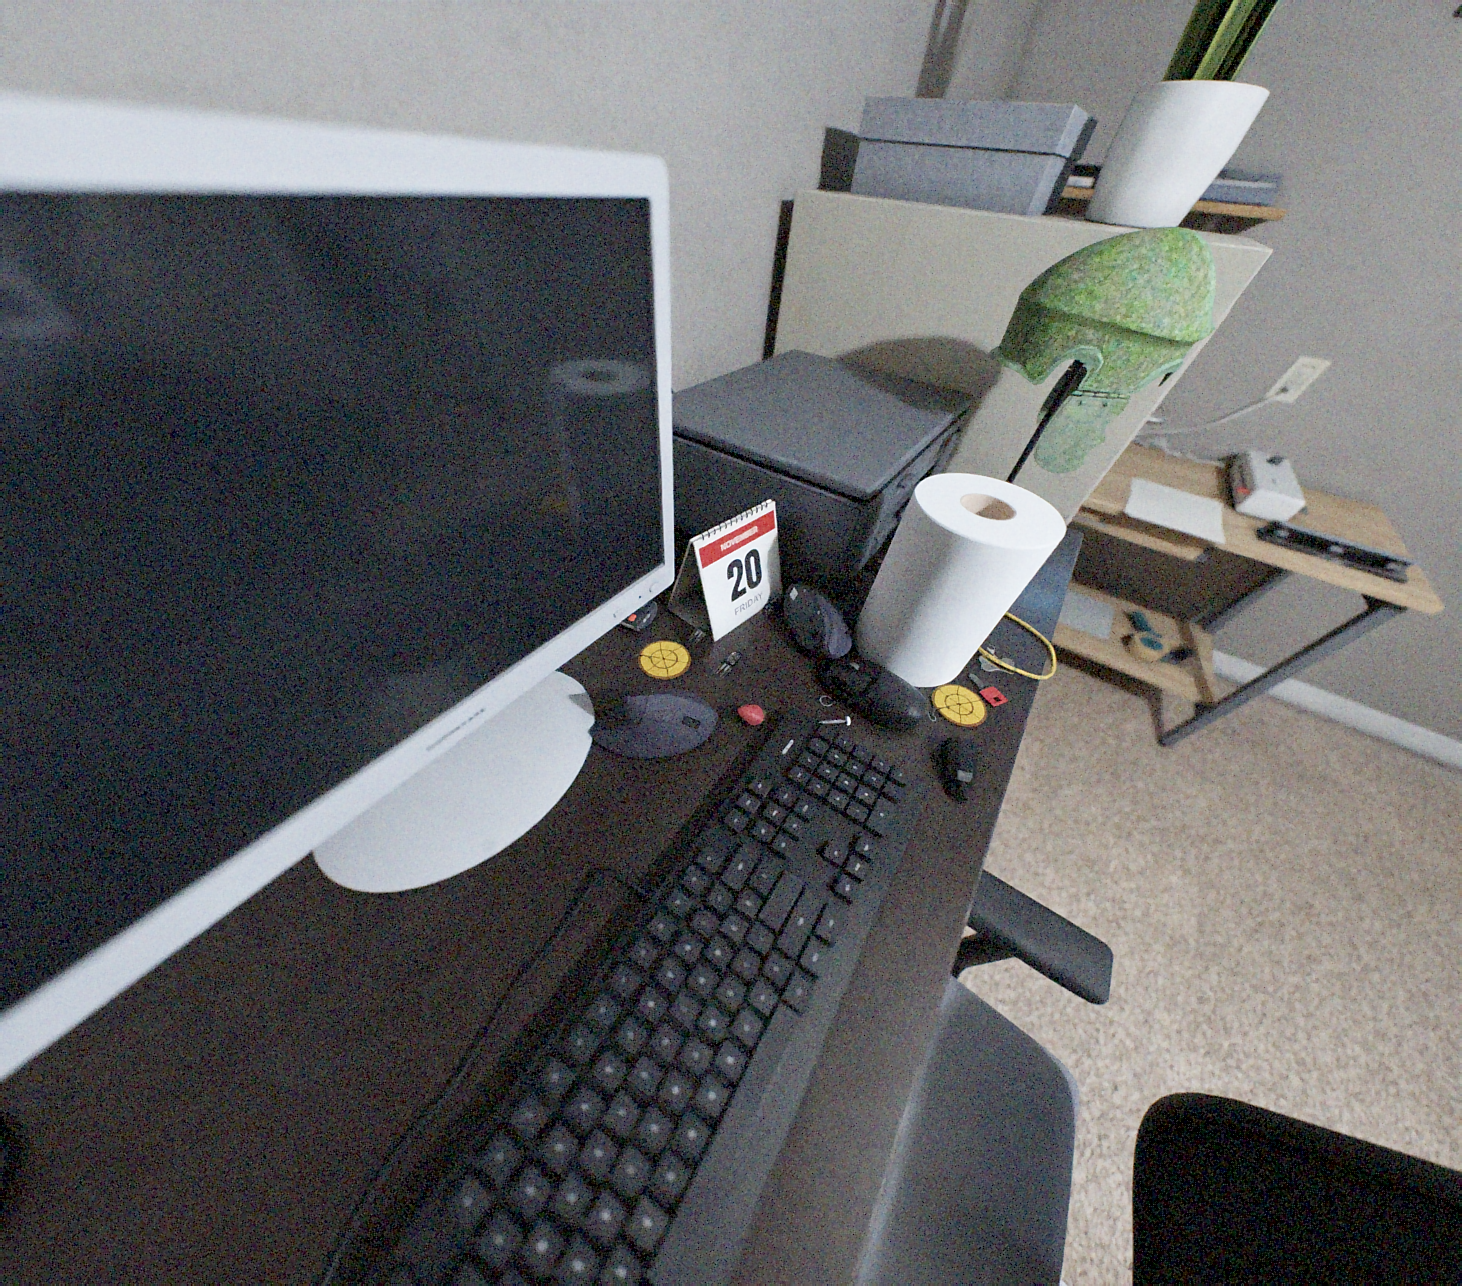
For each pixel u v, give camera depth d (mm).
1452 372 1179
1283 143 1116
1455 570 1377
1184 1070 1018
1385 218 1103
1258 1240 398
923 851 395
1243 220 1212
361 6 335
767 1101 275
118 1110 261
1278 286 1245
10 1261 225
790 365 771
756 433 569
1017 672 540
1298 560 1122
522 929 335
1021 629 604
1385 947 1223
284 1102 268
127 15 270
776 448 543
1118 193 648
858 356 843
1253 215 1077
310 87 334
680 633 553
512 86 425
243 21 300
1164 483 1374
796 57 662
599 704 475
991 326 714
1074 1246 836
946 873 384
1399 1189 356
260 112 323
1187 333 480
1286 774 1579
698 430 569
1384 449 1313
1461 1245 326
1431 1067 1054
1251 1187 417
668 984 301
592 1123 257
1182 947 1187
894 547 455
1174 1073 1013
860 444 569
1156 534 1264
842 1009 317
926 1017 317
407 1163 256
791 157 750
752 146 676
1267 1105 988
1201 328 485
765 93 650
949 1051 615
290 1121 263
